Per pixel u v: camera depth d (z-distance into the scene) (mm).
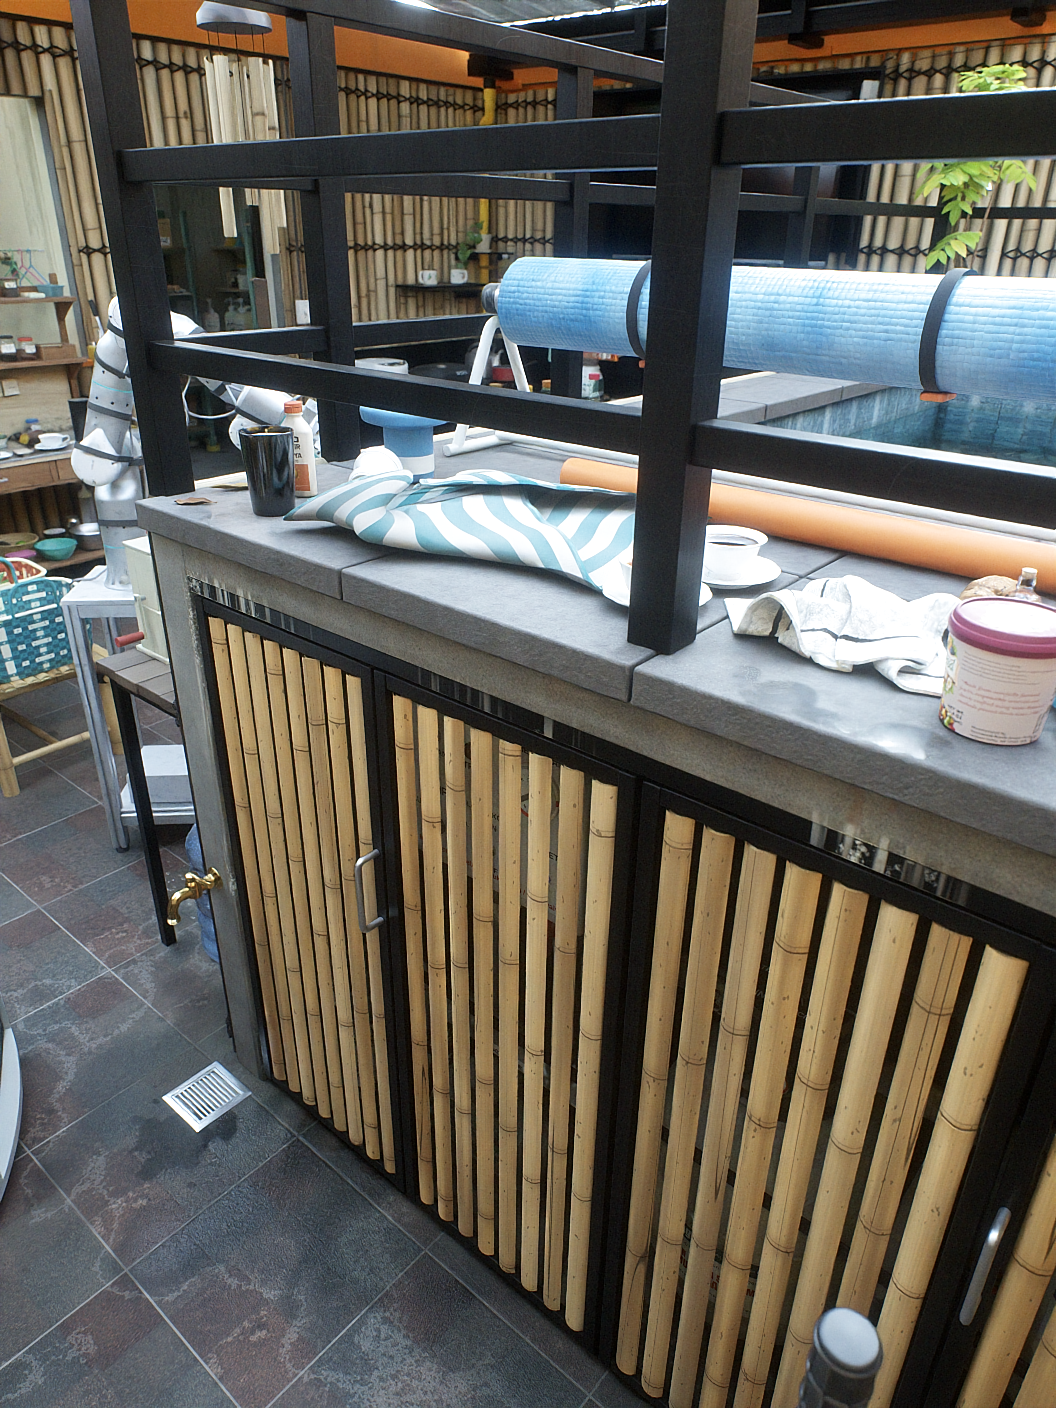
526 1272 1734
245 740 1754
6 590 3386
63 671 3322
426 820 1467
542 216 6563
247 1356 1700
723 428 974
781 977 1111
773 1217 1261
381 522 1372
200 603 1696
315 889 1773
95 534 4874
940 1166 1055
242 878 1958
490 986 1520
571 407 1086
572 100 2185
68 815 3235
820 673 1065
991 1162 1012
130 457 2606
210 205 8148
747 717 995
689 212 911
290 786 1714
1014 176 3991
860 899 1013
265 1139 2102
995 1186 1362
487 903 1446
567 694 1184
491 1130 1664
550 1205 1605
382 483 1396
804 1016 1429
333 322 1861
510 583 1317
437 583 1313
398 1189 1998
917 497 872
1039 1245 1006
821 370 1574
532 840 1323
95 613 2692
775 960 1113
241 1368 1682
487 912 1454
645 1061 1325
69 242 4844
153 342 1590
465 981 1560
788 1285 1489
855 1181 1459
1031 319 1333
